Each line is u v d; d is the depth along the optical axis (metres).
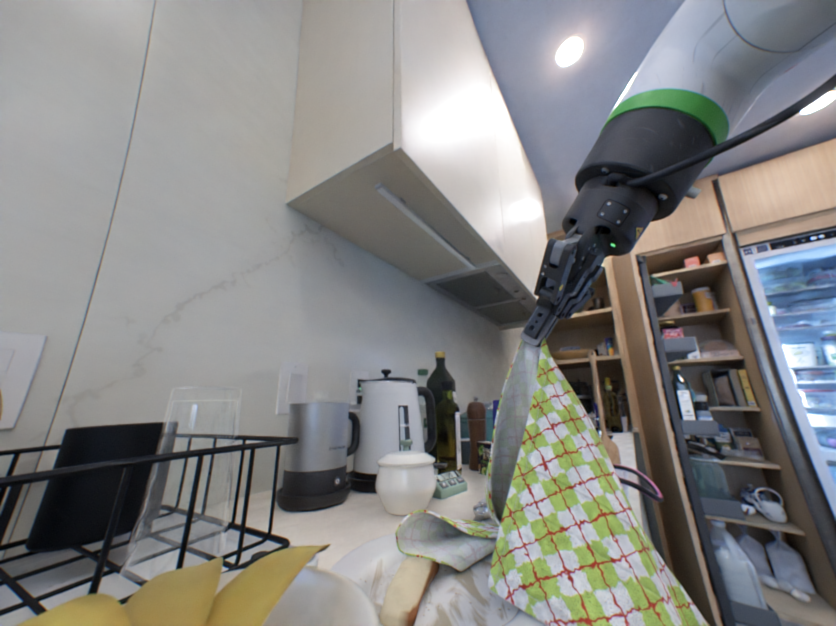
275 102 0.786
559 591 0.205
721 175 2.054
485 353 1.745
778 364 1.747
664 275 2.071
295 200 0.750
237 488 0.361
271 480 0.638
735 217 1.916
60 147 0.467
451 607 0.227
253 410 0.627
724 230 1.929
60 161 0.465
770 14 0.225
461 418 1.185
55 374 0.428
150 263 0.524
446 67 0.849
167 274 0.540
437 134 0.731
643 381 1.740
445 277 1.225
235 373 0.609
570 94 1.480
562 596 0.203
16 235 0.422
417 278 1.222
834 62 1.450
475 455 0.781
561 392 0.295
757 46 0.241
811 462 1.611
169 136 0.579
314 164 0.725
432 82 0.751
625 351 2.066
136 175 0.529
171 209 0.561
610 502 0.237
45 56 0.476
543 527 0.235
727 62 0.256
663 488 1.652
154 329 0.515
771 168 1.885
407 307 1.154
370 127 0.637
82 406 0.442
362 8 0.741
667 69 0.274
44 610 0.225
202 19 0.670
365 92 0.671
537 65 1.352
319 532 0.405
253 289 0.664
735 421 2.144
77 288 0.454
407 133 0.606
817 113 1.680
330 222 0.842
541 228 1.836
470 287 1.340
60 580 0.329
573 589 0.206
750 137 0.225
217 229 0.620
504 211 1.157
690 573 1.447
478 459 0.744
